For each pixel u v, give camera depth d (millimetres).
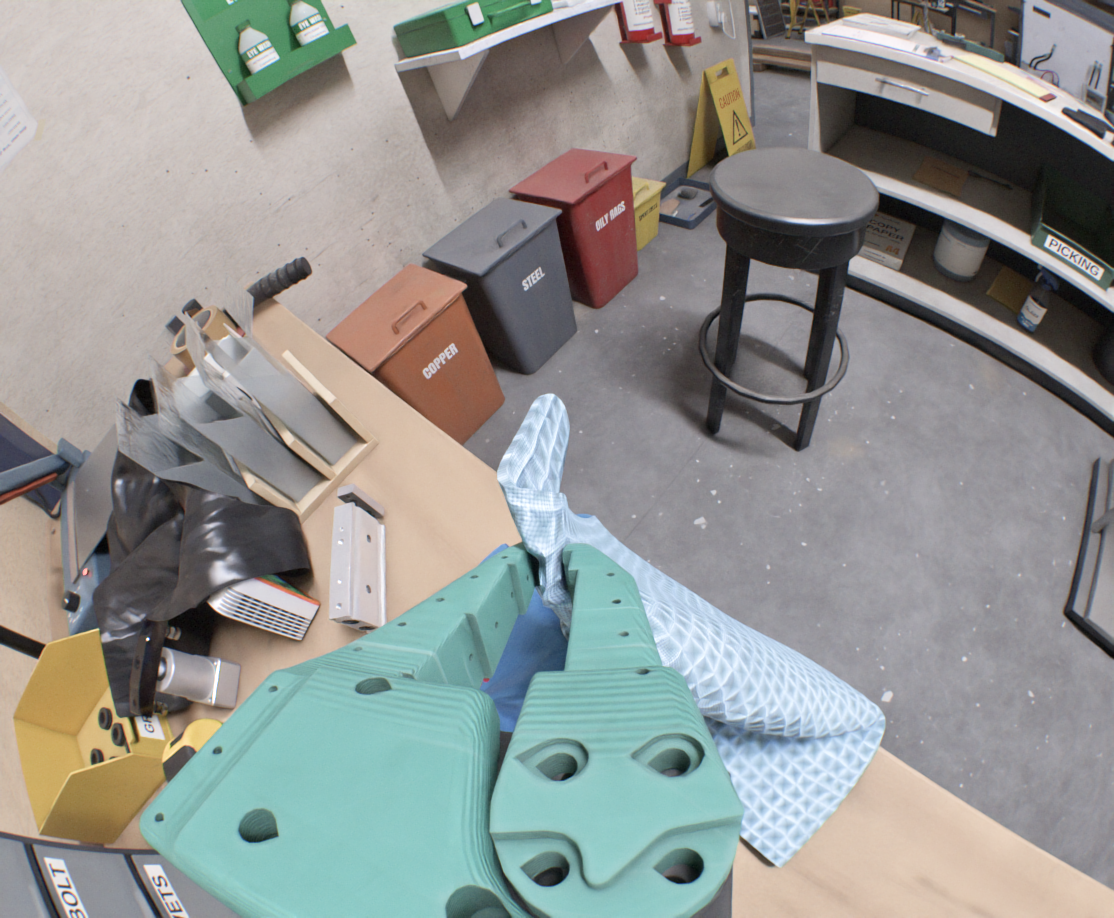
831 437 1242
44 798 207
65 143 491
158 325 893
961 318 1206
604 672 50
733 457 1293
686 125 1920
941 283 1297
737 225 782
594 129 1565
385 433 416
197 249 879
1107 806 415
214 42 609
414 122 1099
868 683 901
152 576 346
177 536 352
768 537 1152
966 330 1243
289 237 1043
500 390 1559
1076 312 1073
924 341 1313
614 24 1311
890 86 818
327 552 365
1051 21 1301
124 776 243
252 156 855
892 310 1409
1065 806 509
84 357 772
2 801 165
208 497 274
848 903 158
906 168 1134
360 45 858
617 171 1345
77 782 203
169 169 725
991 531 966
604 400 1508
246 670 325
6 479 314
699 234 1848
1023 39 1789
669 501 1277
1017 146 888
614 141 1672
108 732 315
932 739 780
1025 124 798
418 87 1040
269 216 973
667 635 133
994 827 146
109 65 460
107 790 231
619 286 1736
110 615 323
